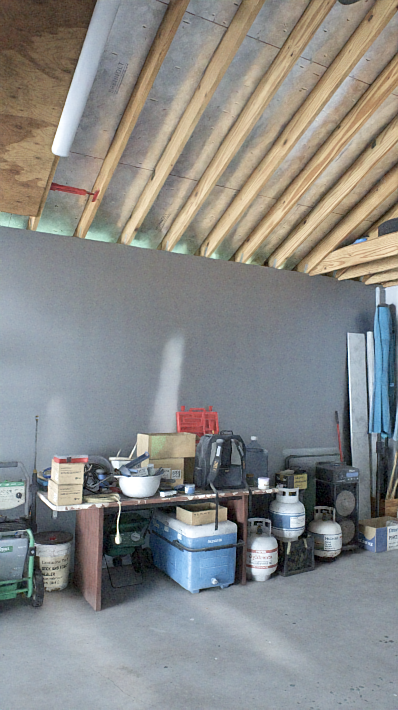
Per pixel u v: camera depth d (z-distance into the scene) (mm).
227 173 4378
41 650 3050
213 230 4958
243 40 3356
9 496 3784
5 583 3508
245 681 2785
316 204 4919
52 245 4371
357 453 5731
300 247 5507
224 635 3304
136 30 3175
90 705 2536
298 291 5565
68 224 4578
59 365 4360
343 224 5169
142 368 4705
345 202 4983
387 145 4192
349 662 3004
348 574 4458
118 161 3823
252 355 5261
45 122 3408
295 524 4477
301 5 3215
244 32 3116
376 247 4830
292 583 4223
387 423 5627
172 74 3481
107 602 3760
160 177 4069
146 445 4205
